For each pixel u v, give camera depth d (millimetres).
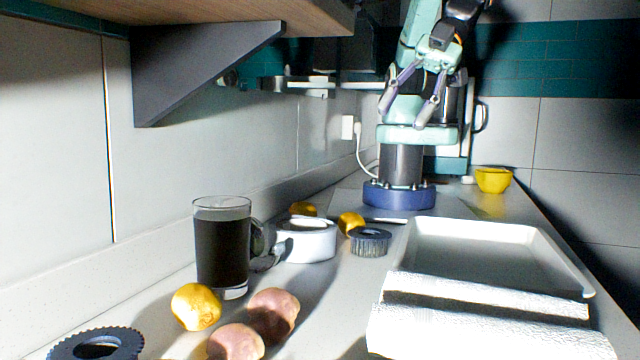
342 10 462
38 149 399
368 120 1847
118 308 489
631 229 1774
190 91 481
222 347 357
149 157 544
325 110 1243
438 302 438
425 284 454
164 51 484
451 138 946
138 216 534
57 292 418
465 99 1465
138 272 526
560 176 1825
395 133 953
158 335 434
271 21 439
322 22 444
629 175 1745
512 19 1789
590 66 1728
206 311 431
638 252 1779
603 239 1812
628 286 1810
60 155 422
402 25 1929
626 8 1661
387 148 984
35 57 389
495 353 350
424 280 459
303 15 413
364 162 1783
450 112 1003
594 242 1824
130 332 375
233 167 753
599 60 1715
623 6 1663
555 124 1800
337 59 1318
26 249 396
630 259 1792
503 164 1889
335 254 685
